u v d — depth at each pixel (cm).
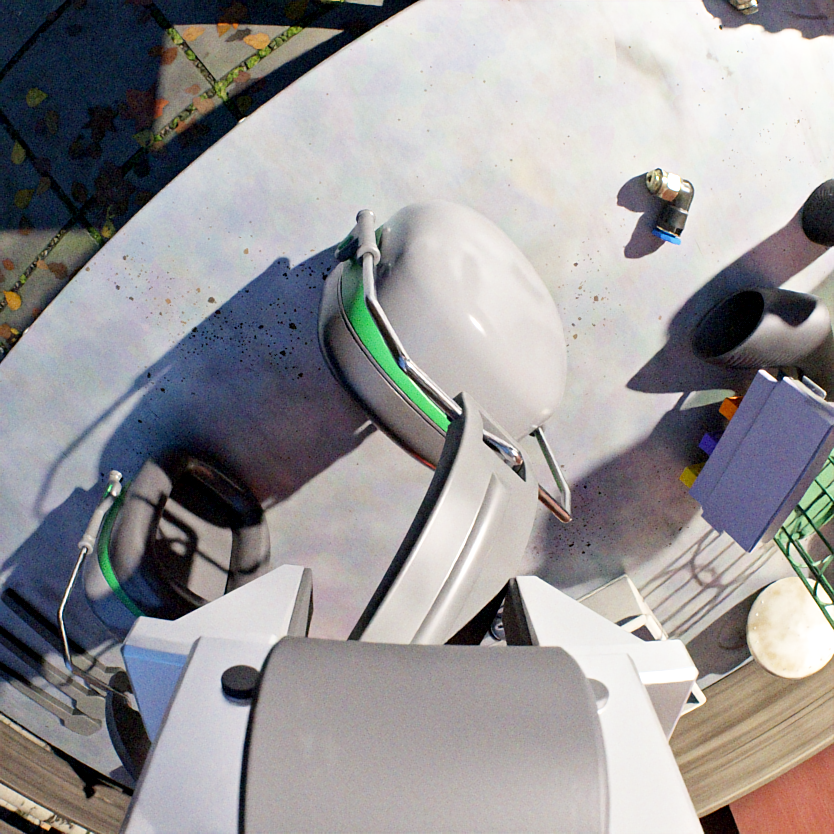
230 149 23.9
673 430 34.5
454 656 6.5
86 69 84.1
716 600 43.9
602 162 26.1
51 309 26.3
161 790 5.9
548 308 21.6
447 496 13.8
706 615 44.7
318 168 25.0
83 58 82.8
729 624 46.1
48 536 33.4
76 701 43.0
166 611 22.6
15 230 97.1
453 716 5.5
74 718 43.1
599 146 25.7
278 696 5.5
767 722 44.6
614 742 7.3
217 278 26.9
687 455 35.6
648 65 23.7
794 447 28.3
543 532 37.3
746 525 30.8
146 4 80.0
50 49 80.1
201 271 26.6
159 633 10.3
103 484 31.9
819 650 39.1
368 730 5.3
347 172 25.2
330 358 19.2
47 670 39.4
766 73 23.9
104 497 26.1
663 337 31.2
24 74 81.3
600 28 22.7
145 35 83.3
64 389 28.6
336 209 26.1
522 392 19.3
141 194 98.7
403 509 35.1
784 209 27.9
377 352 18.5
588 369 31.7
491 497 14.5
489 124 24.8
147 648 9.9
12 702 43.1
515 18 22.3
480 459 14.8
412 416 19.1
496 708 5.6
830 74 23.8
